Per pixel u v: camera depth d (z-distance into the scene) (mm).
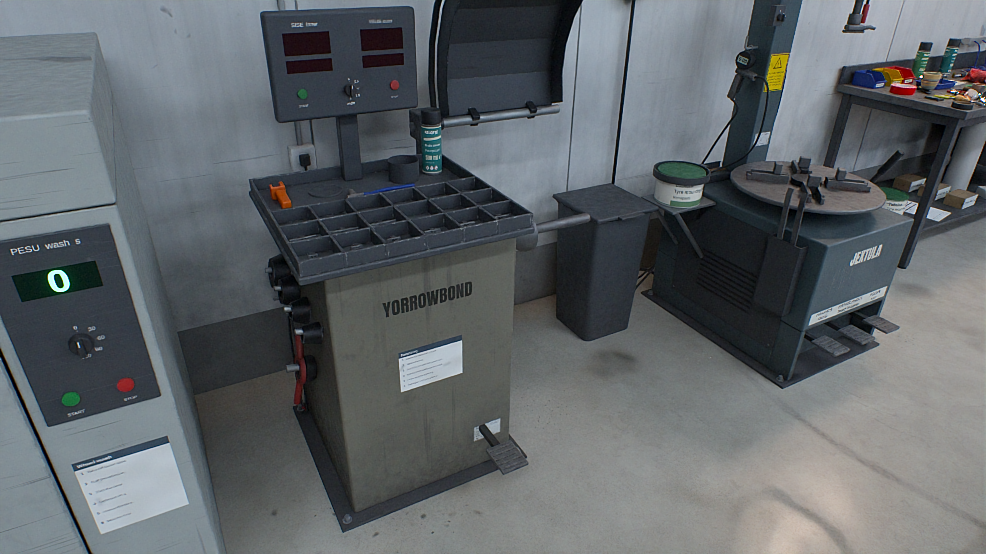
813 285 2342
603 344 2779
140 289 1109
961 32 3962
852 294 2506
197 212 2142
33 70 1218
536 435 2263
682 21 2818
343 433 1773
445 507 1971
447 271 1700
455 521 1924
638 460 2162
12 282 1001
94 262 1049
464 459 2066
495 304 1838
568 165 2864
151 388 1194
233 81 2021
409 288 1663
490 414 2034
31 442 1107
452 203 1811
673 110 3025
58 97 1021
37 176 960
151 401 1209
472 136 2543
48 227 997
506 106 2266
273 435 2241
